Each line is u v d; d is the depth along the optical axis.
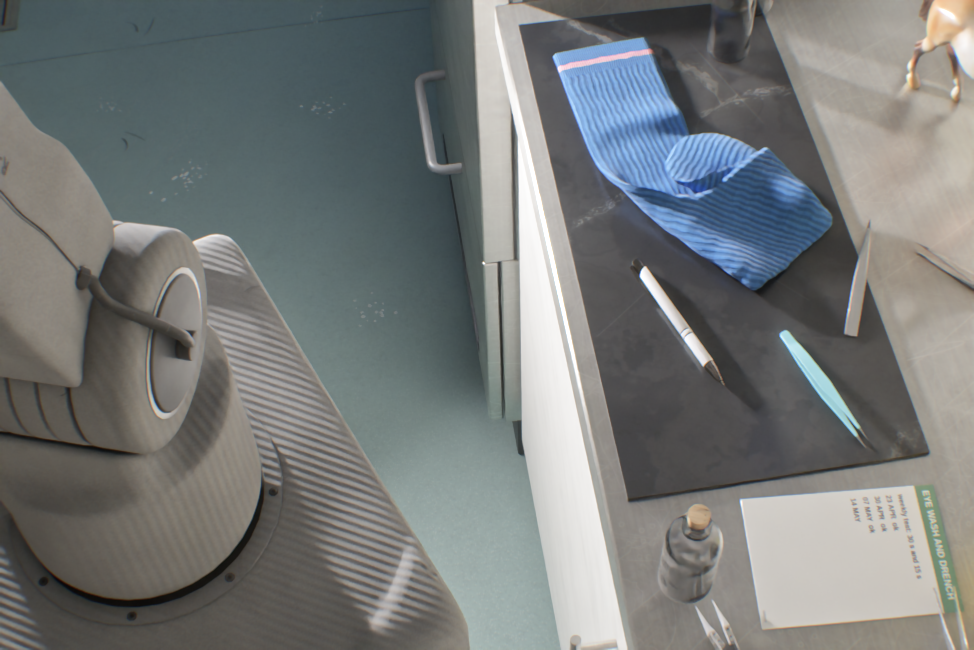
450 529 2.050
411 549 0.855
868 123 1.272
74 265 0.640
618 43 1.329
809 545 1.025
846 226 1.198
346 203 2.422
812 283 1.163
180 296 0.719
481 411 2.168
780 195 1.189
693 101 1.289
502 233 1.700
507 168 1.610
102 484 0.745
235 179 2.462
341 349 2.243
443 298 2.296
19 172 0.583
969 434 1.076
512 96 1.320
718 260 1.164
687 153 1.237
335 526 0.864
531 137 1.272
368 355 2.235
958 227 1.198
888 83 1.302
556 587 1.772
